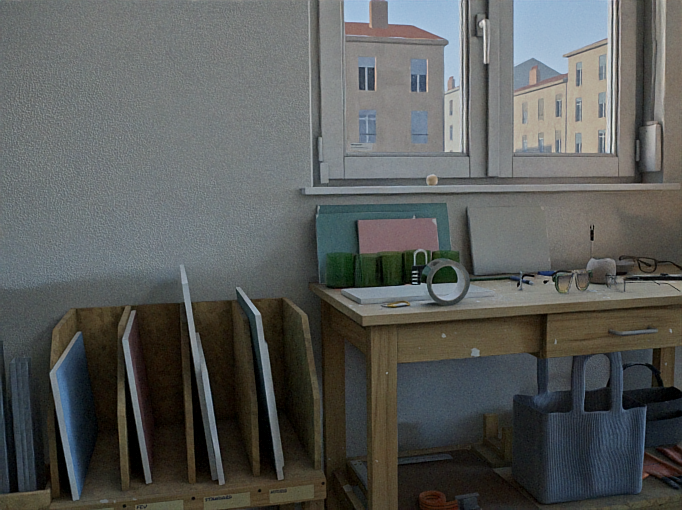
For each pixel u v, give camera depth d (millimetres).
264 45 1868
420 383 2070
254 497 1465
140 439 1467
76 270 1795
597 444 1661
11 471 1422
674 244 2260
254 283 1917
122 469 1437
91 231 1797
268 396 1470
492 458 1923
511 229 2070
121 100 1787
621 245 2207
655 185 2169
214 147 1858
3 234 1742
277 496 1478
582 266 2177
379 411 1476
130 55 1783
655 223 2234
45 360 1794
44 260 1773
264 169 1897
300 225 1936
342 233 1922
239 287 1863
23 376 1368
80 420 1558
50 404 1411
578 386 1656
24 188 1746
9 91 1717
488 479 1803
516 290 1720
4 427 1372
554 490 1661
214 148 1858
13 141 1730
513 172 2178
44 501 1378
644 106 2300
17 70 1717
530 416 1710
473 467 1884
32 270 1768
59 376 1396
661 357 2199
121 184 1806
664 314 1627
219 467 1465
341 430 1943
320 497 1503
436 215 2014
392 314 1421
